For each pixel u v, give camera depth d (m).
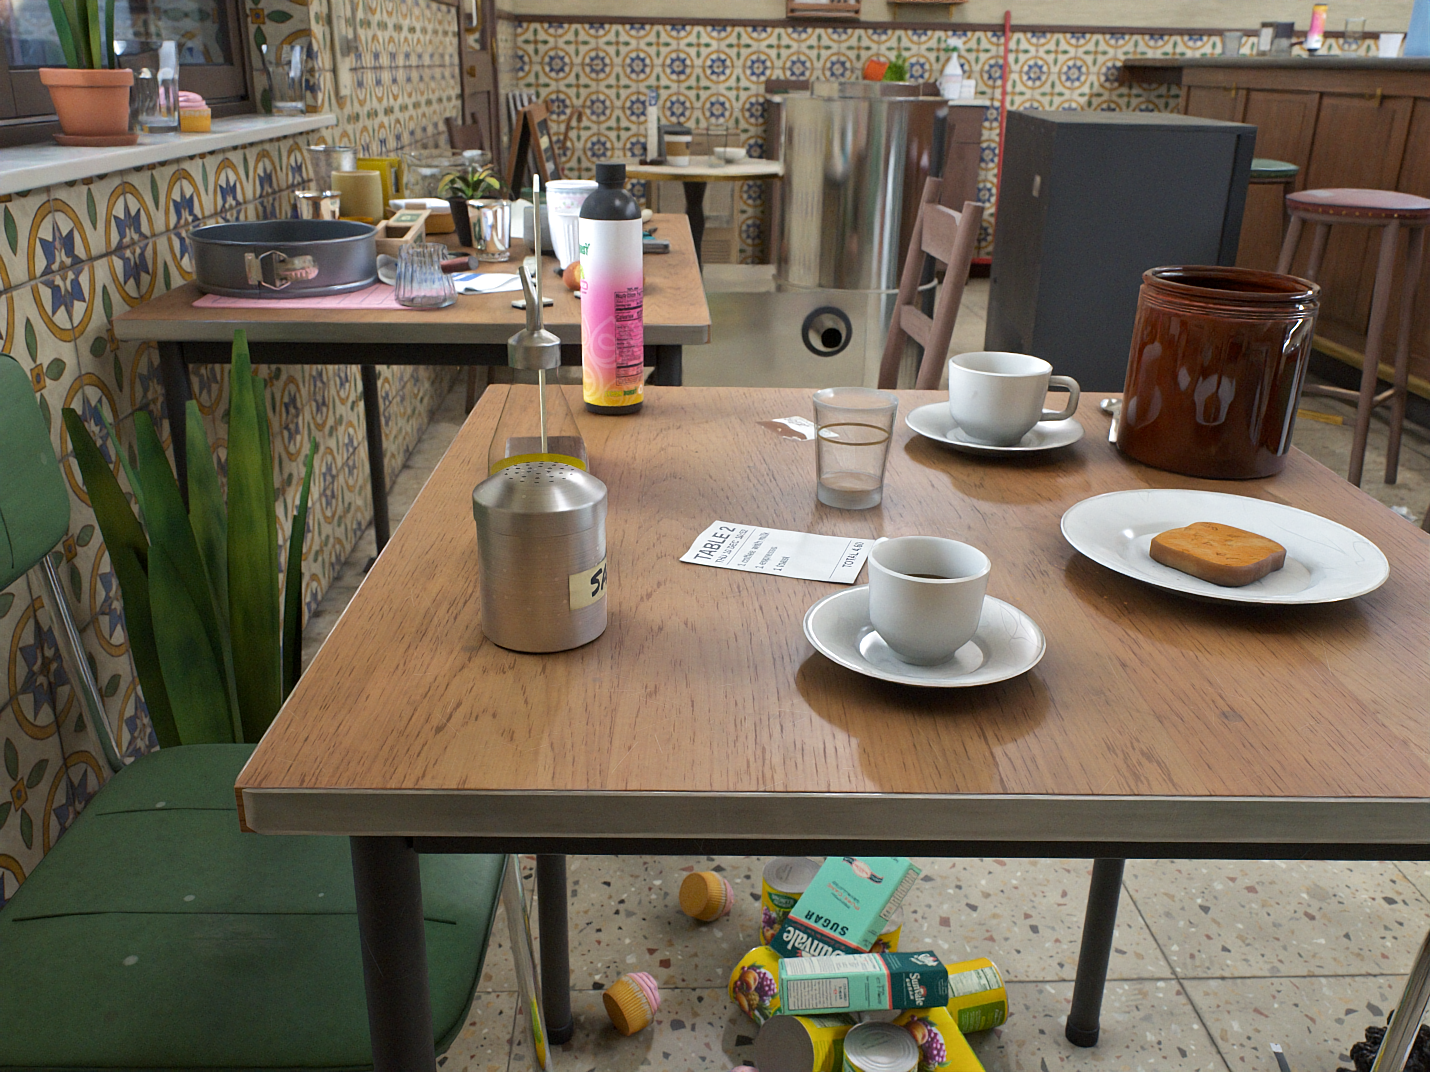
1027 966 1.517
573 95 6.136
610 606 0.702
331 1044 0.788
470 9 5.091
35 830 1.333
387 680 0.615
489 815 0.528
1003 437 0.986
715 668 0.633
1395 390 3.176
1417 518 3.064
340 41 2.588
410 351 1.489
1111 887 1.315
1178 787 0.536
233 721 1.448
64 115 1.527
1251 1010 1.453
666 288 1.674
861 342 3.097
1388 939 1.576
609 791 0.527
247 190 2.034
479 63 4.778
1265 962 1.531
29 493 0.961
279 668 1.425
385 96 3.089
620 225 1.015
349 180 2.056
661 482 0.909
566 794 0.525
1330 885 1.678
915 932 1.573
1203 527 0.790
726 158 3.712
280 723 0.574
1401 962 1.536
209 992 0.821
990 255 6.522
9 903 0.916
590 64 6.087
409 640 0.657
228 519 1.363
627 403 1.072
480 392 4.047
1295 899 1.649
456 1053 1.369
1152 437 0.949
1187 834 0.536
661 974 1.492
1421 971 0.994
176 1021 0.800
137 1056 0.781
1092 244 3.309
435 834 0.533
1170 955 1.540
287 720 0.576
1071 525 0.784
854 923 1.383
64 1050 0.783
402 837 0.579
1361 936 1.580
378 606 0.697
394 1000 0.607
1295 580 0.744
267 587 1.391
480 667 0.630
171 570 1.207
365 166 2.257
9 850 1.279
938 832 0.534
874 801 0.528
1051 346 3.416
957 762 0.552
